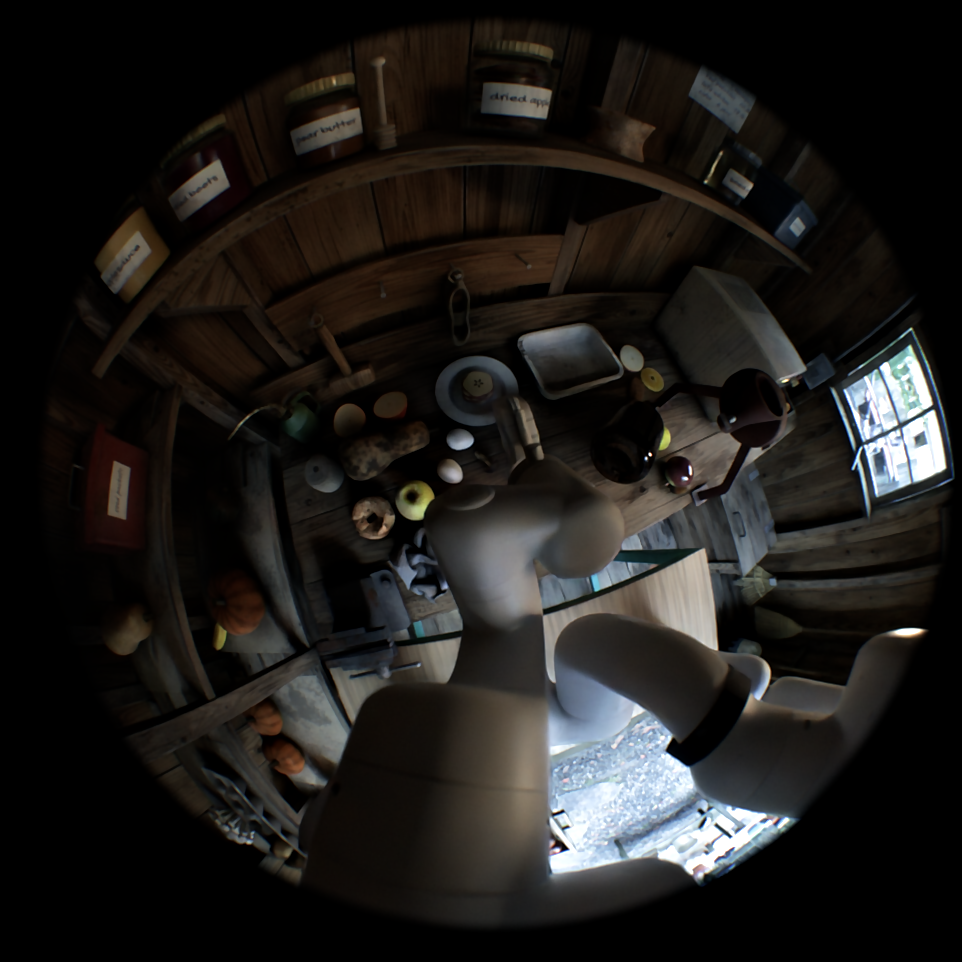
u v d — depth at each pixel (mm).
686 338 622
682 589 523
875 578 305
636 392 653
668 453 630
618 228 429
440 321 509
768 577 1020
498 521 180
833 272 287
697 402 685
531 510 188
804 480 815
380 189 247
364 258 362
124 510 147
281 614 461
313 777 326
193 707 113
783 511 978
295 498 538
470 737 61
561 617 498
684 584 527
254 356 423
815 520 761
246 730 342
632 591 518
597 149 153
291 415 483
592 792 966
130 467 169
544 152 128
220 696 169
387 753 52
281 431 574
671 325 653
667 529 1479
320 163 99
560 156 133
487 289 465
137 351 144
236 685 220
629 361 652
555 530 187
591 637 177
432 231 362
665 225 416
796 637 814
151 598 165
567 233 380
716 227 398
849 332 351
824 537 701
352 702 413
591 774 1026
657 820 776
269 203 92
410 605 505
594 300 577
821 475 704
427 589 486
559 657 181
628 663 141
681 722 93
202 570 451
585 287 618
